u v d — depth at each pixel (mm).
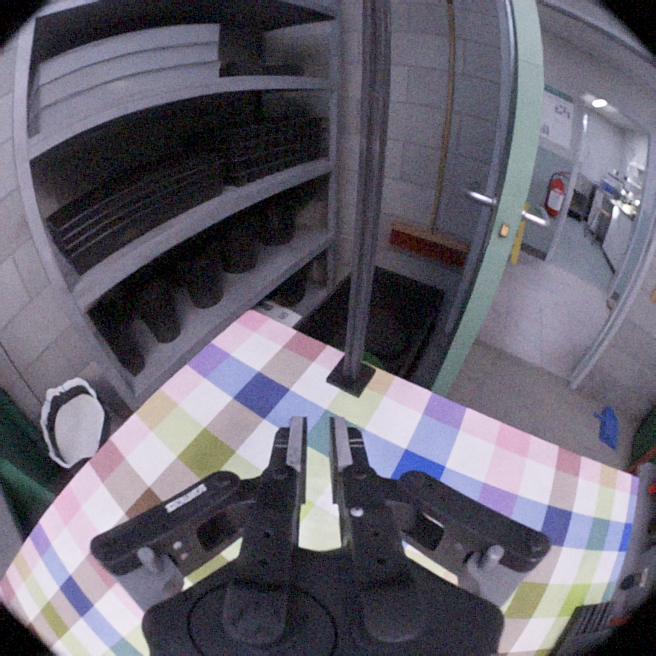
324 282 2004
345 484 85
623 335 950
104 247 559
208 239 975
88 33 215
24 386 655
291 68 778
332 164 1172
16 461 355
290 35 985
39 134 235
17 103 125
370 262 318
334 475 98
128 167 814
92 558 205
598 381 1178
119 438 368
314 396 448
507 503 302
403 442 390
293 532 63
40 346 715
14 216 461
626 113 786
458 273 1431
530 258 2449
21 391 640
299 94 1237
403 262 1581
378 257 1652
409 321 1628
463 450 373
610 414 1110
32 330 667
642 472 596
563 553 209
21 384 640
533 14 111
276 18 703
